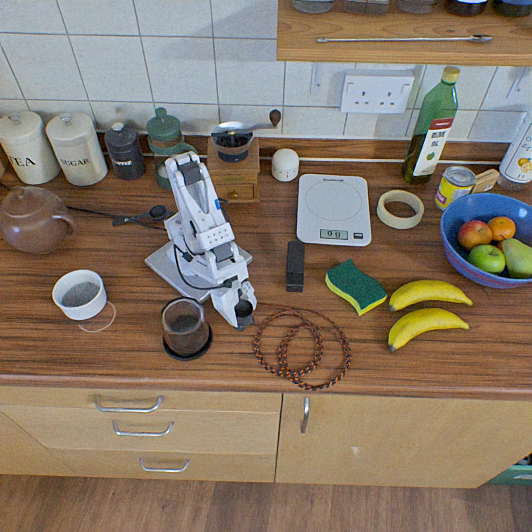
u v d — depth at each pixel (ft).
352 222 3.279
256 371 2.636
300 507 4.917
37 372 2.617
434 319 2.758
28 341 2.737
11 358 2.668
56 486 5.007
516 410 2.961
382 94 3.253
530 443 3.469
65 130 3.265
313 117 3.530
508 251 2.876
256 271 3.080
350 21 2.598
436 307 2.923
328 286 2.999
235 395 2.888
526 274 2.832
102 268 3.078
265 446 3.689
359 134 3.642
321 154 3.760
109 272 3.058
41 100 3.470
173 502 4.929
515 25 2.592
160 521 4.816
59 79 3.332
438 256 3.180
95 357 2.679
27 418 3.304
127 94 3.415
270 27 3.010
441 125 3.188
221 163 3.262
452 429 3.266
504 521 4.862
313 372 2.638
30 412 3.206
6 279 3.012
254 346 2.719
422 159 3.409
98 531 4.750
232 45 3.109
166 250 3.110
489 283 2.840
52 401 3.032
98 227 3.304
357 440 3.511
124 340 2.749
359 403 2.937
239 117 3.544
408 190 3.584
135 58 3.196
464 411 2.994
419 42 2.460
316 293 2.976
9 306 2.885
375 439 3.481
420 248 3.223
